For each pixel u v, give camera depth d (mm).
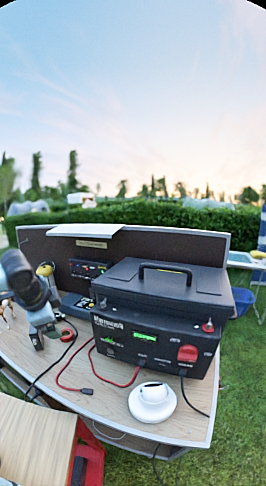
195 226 2730
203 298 343
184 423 259
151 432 247
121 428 258
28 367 397
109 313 388
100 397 338
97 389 361
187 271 387
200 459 449
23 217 4136
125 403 324
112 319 378
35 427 255
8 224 4474
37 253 848
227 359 1158
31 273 229
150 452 405
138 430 253
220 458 417
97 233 566
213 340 297
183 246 562
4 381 888
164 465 453
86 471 354
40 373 386
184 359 307
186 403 311
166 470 419
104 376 404
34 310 278
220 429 610
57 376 383
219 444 507
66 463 179
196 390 343
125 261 567
